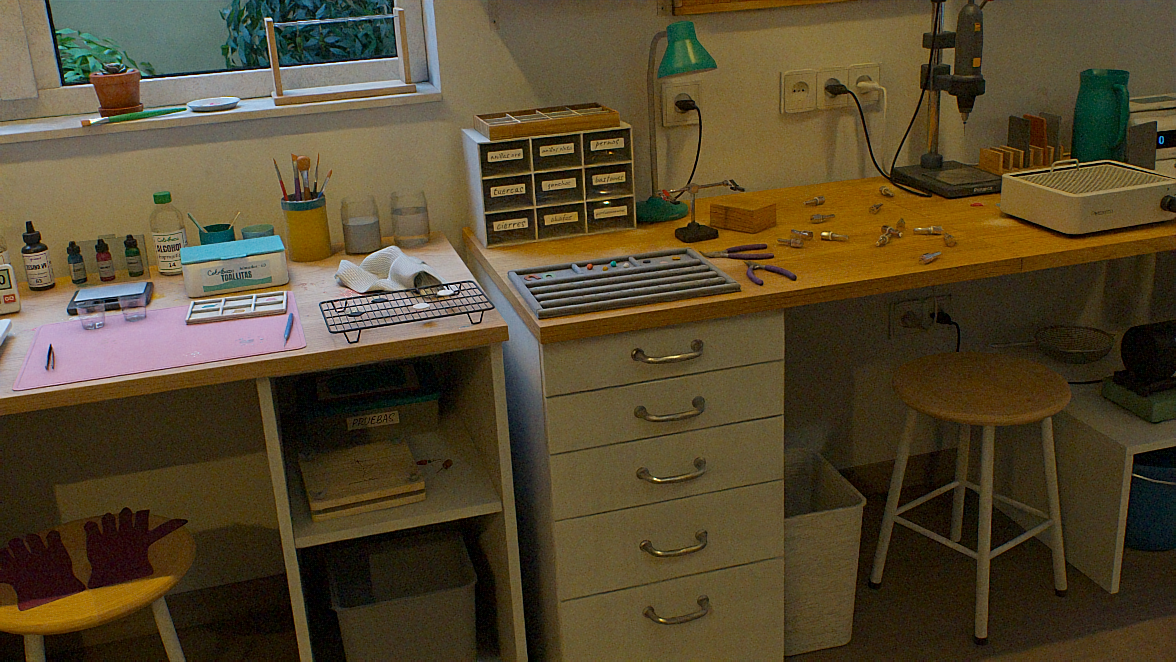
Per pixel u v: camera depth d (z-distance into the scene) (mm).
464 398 2128
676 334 1812
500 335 1737
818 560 2134
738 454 1909
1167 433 2271
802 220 2193
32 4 2116
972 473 2753
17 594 1690
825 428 2691
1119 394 2374
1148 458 2593
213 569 2393
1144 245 1968
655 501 1894
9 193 2072
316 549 2366
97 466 2263
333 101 2168
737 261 1970
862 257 1953
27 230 2011
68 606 1653
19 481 2232
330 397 2094
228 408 2298
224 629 2388
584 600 1915
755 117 2410
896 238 2047
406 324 1761
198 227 2074
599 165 2139
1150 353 2298
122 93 2093
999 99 2551
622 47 2290
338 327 1765
